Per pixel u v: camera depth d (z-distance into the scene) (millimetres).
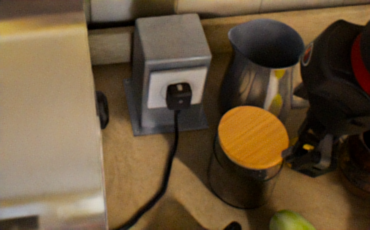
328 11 1133
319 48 594
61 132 583
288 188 987
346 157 942
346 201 975
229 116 927
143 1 1089
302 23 1137
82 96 590
